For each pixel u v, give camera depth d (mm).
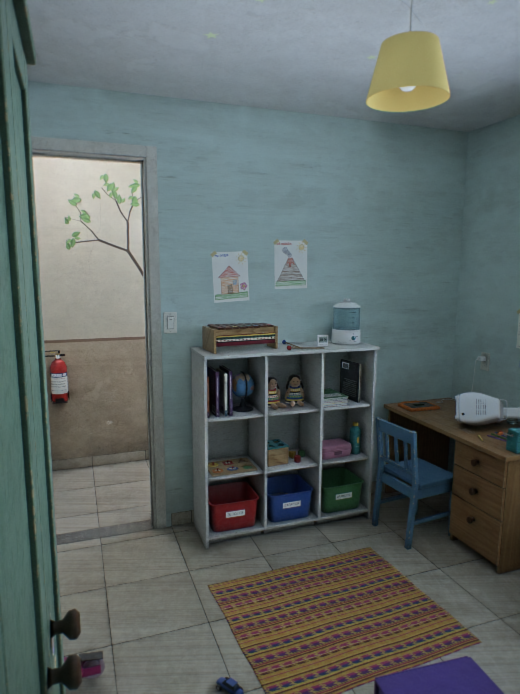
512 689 1855
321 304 3130
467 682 1389
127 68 2272
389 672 1928
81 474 3760
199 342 2905
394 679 1398
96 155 2575
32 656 497
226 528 2822
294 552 2742
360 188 3102
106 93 2551
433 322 3434
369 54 2112
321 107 2810
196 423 2837
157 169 2687
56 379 3621
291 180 2946
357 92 2568
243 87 2504
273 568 2595
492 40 1978
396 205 3203
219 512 2786
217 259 2867
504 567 2556
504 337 3109
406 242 3269
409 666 1957
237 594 2384
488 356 3229
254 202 2891
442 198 3310
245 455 3072
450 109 2835
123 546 2793
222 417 2720
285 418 3141
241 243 2901
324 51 2085
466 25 1857
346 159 3042
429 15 1785
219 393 2821
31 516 522
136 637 2107
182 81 2428
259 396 2835
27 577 490
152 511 3007
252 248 2928
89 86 2501
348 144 3032
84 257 3676
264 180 2892
